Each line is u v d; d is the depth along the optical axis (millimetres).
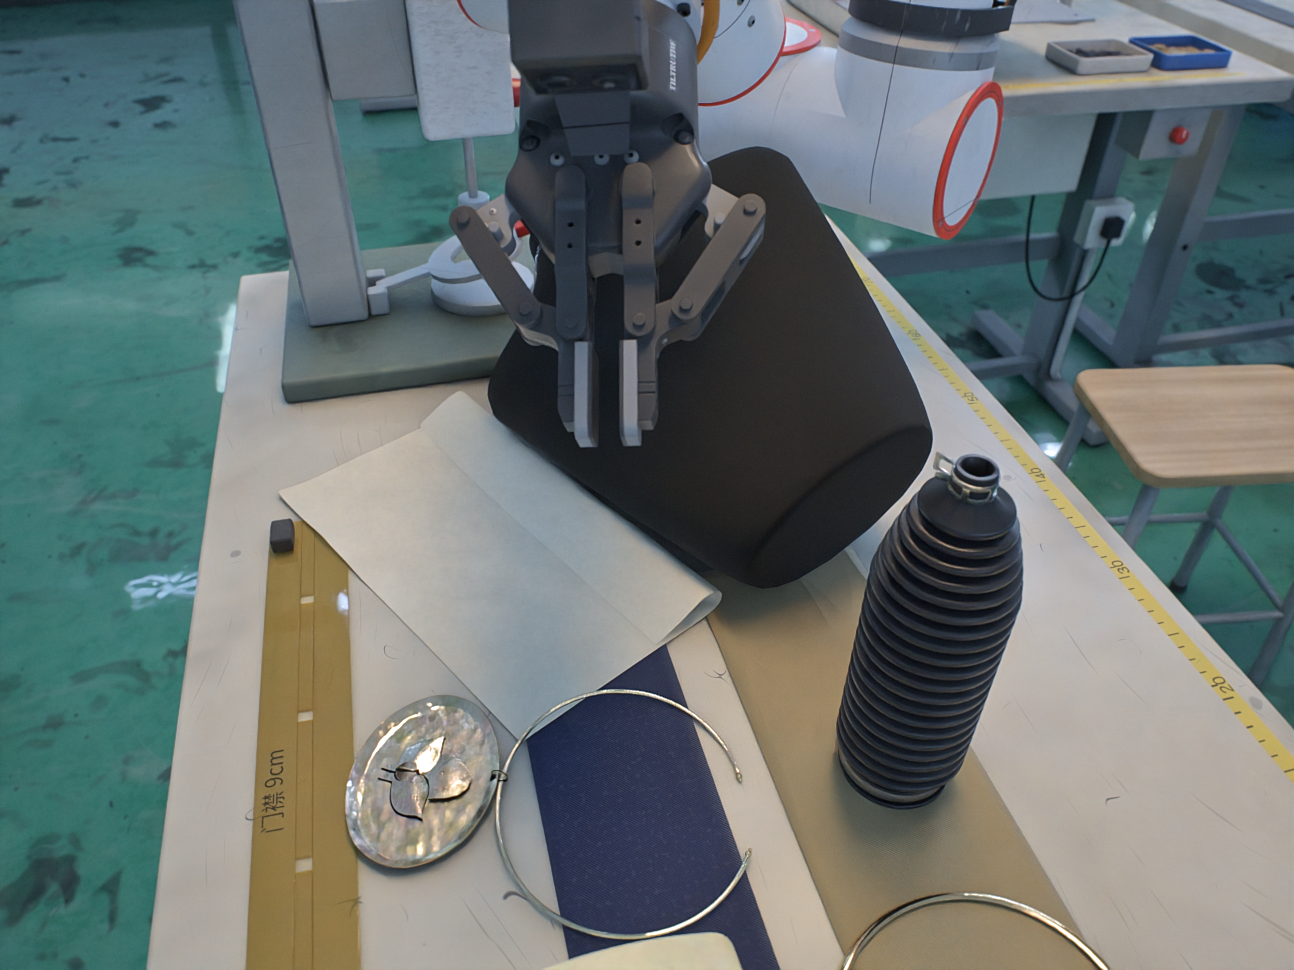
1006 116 1396
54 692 1472
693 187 388
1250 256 2684
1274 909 451
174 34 4262
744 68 535
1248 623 1615
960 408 766
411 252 918
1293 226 2095
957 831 481
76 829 1296
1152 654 573
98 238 2678
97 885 1235
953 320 2378
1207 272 2603
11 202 2865
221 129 3338
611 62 306
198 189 2939
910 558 402
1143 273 2079
